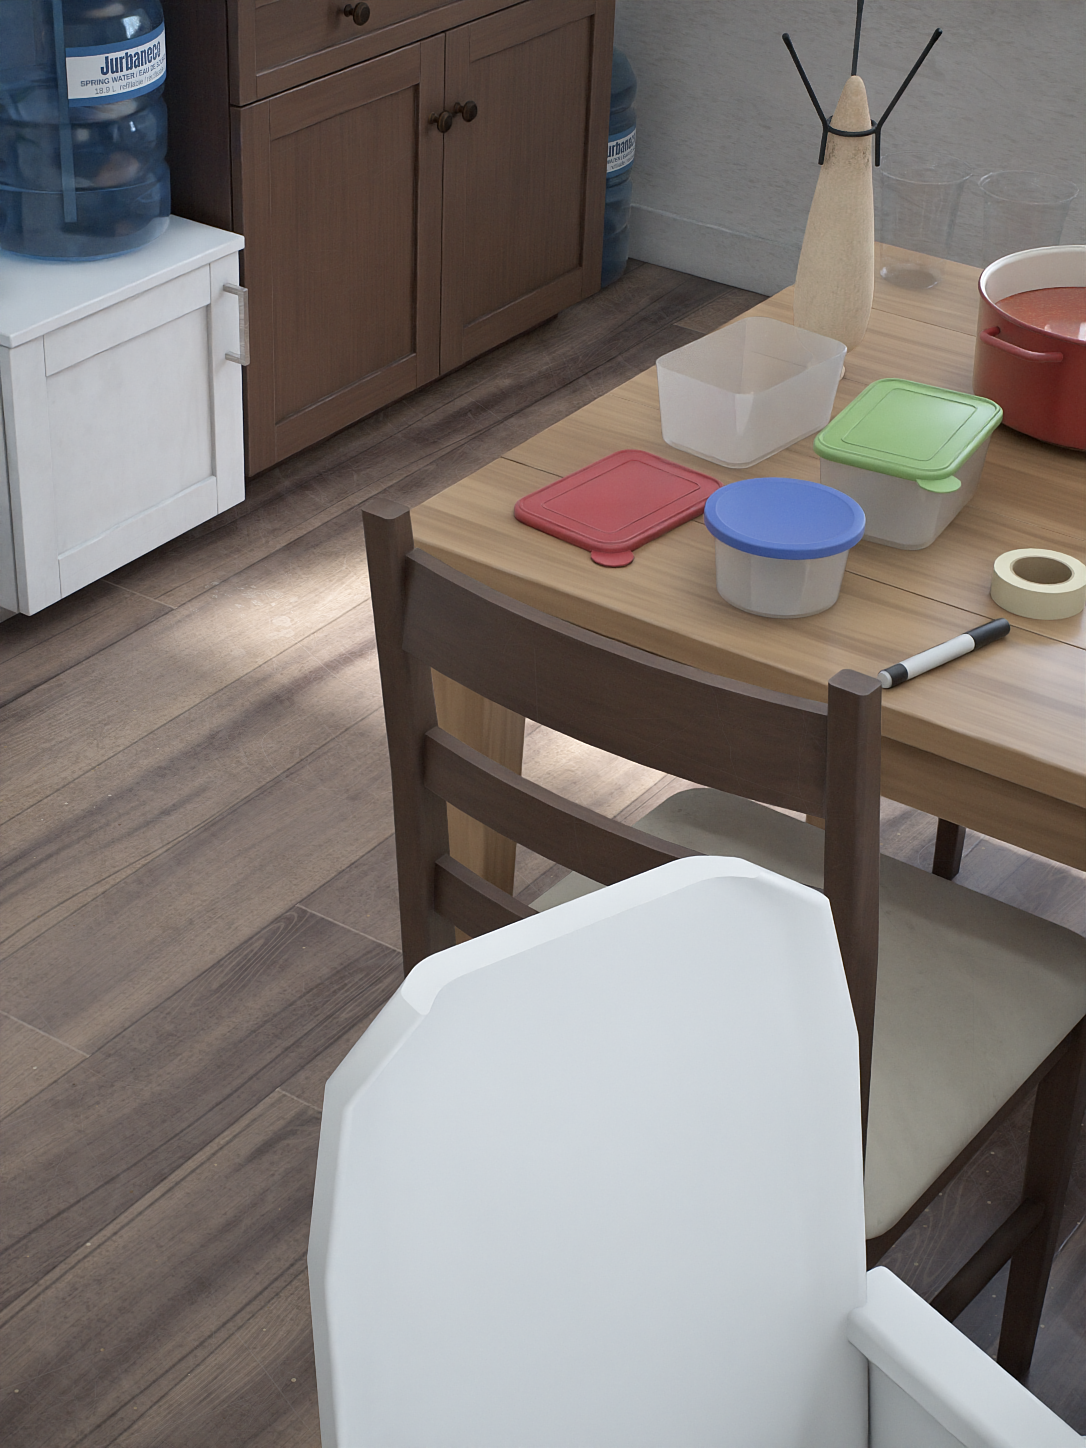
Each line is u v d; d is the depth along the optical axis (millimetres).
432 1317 1211
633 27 4526
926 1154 1914
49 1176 2545
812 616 2018
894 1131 1922
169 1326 2377
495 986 1171
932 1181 1919
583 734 1703
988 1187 2582
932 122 4276
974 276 2650
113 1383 2315
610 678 1669
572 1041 1210
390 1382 1208
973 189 4284
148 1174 2552
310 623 3513
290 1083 2679
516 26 3922
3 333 3187
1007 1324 2335
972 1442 1316
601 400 2353
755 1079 1293
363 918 2933
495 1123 1197
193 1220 2498
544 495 2162
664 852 1743
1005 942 2126
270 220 3573
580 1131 1231
